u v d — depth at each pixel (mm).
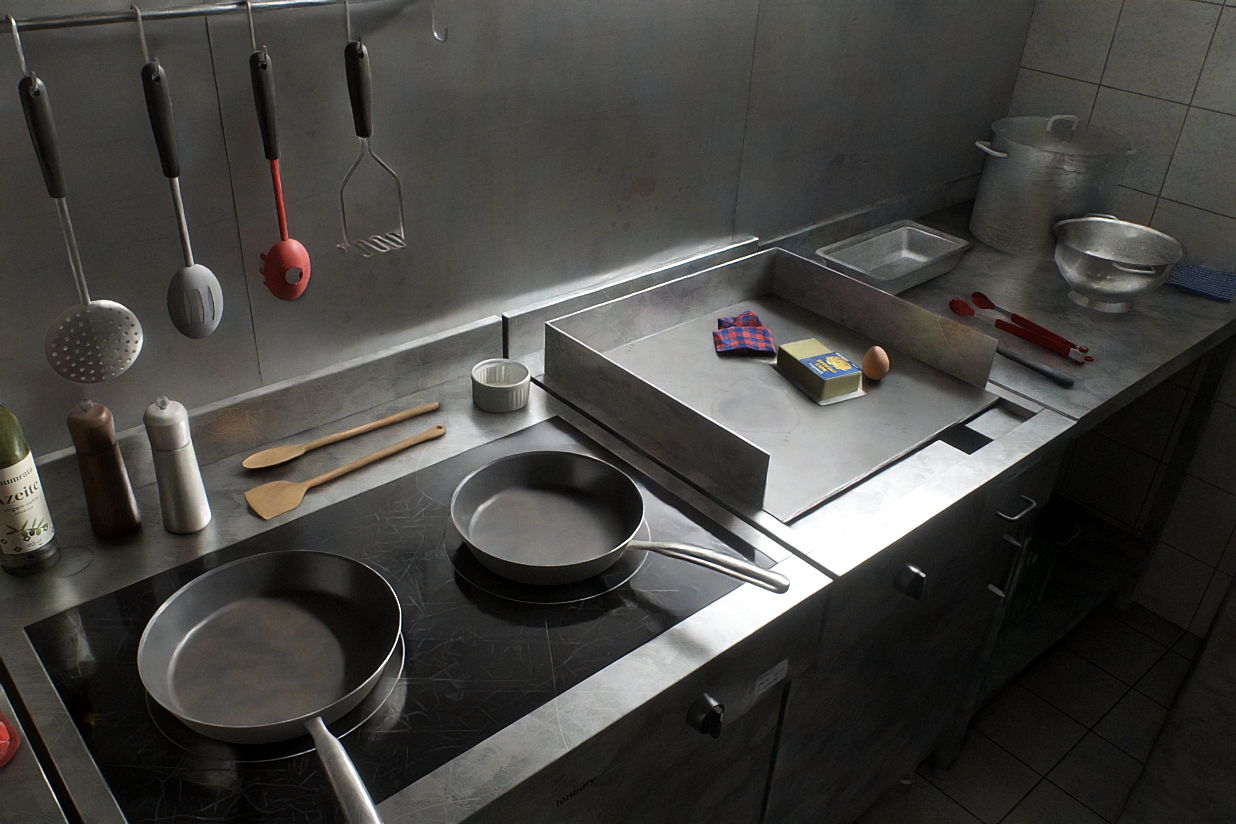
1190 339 1879
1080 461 2613
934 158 2329
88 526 1262
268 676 1062
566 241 1679
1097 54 2269
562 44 1507
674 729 1142
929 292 2002
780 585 1122
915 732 1850
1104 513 2608
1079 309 1969
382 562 1232
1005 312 1902
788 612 1200
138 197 1197
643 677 1093
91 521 1239
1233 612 1609
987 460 1494
